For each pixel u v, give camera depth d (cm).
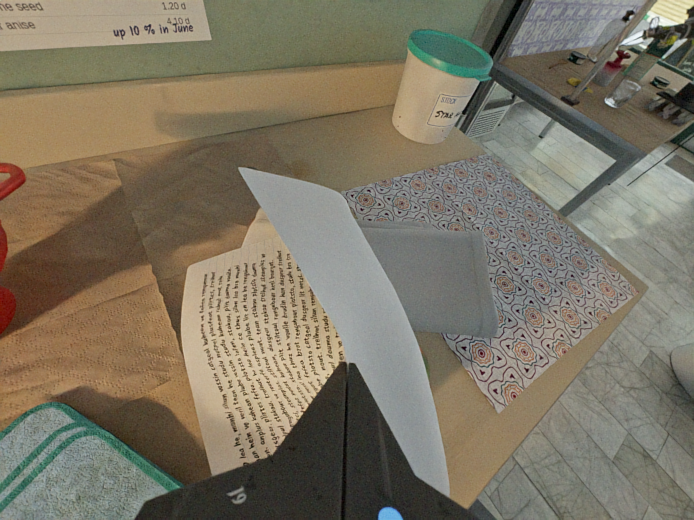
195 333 22.6
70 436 18.6
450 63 37.4
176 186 33.1
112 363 22.0
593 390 122.9
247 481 5.7
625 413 119.7
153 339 23.5
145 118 33.2
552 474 101.3
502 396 26.5
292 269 23.9
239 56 35.4
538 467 101.8
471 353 28.3
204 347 22.1
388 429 7.6
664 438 116.8
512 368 28.2
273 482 5.7
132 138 34.1
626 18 141.1
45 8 24.4
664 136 112.9
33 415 19.2
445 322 20.4
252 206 33.6
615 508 99.1
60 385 20.7
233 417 21.3
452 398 25.6
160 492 18.0
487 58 41.7
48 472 17.5
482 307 20.3
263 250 25.7
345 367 10.0
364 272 15.4
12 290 23.6
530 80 119.8
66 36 26.2
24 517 16.3
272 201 15.5
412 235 24.6
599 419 116.1
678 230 208.7
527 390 27.4
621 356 135.8
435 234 24.4
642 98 135.8
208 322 22.5
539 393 27.5
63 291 24.3
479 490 22.1
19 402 19.7
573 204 126.8
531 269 36.5
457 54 40.9
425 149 47.9
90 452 18.4
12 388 20.0
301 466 6.2
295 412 21.3
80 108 29.3
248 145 39.7
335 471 6.2
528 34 127.7
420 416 13.7
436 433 14.2
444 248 23.7
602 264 39.8
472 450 23.6
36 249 25.9
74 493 17.2
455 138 51.9
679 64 311.8
